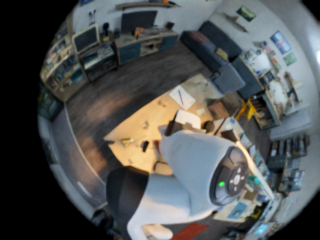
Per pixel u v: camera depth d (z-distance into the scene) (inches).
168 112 29.43
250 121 100.30
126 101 49.46
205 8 62.56
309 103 49.87
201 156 3.19
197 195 2.41
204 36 90.31
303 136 66.89
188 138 4.87
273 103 78.42
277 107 76.82
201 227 30.37
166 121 28.13
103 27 21.28
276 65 64.42
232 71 49.95
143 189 2.74
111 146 18.06
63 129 18.31
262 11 40.03
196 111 34.23
